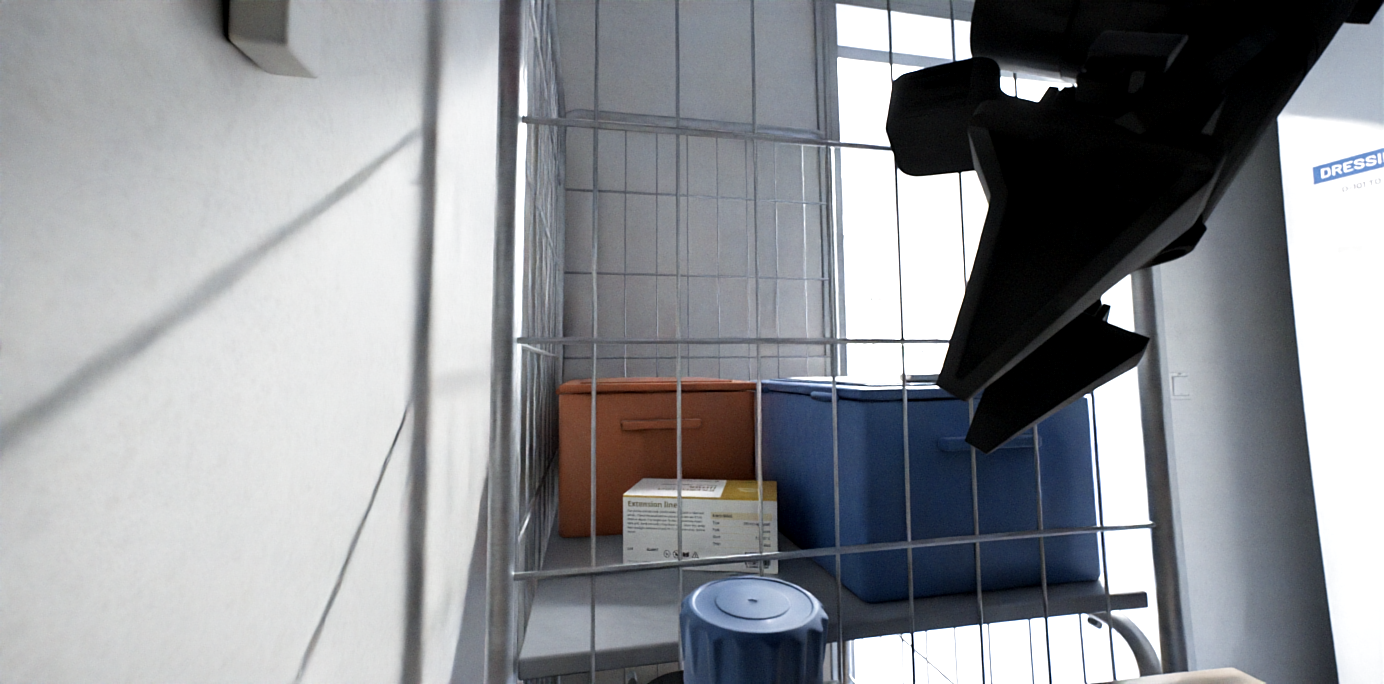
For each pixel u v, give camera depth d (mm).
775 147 1437
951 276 4425
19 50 126
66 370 136
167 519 167
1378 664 1395
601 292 1315
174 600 171
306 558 246
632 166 1355
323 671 264
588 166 1332
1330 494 1471
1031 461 593
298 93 236
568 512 768
